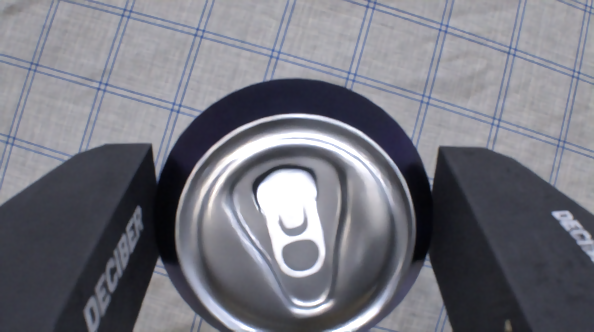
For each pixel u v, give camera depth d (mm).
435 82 383
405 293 106
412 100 381
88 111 371
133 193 93
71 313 65
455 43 385
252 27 379
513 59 386
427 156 380
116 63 374
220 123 97
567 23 390
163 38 376
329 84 103
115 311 82
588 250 73
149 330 366
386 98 381
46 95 370
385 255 94
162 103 374
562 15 390
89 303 70
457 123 382
